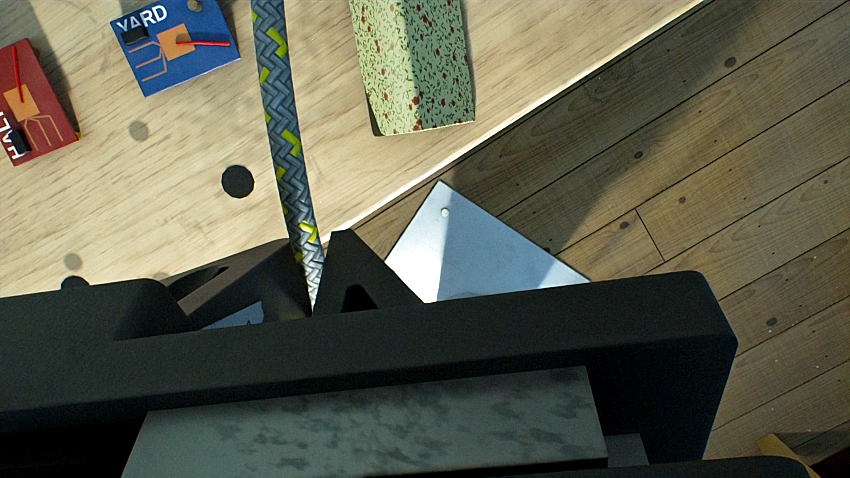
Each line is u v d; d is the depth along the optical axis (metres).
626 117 1.167
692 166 1.187
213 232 0.317
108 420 0.053
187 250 0.320
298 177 0.091
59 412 0.052
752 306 1.255
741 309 1.258
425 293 1.252
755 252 1.227
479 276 1.240
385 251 1.244
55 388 0.052
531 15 0.287
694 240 1.224
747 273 1.238
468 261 1.233
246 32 0.292
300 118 0.302
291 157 0.089
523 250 1.224
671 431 0.054
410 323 0.050
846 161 1.178
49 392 0.052
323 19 0.290
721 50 1.133
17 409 0.051
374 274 0.094
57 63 0.298
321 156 0.306
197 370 0.051
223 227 0.316
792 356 1.281
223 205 0.313
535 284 1.241
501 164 1.195
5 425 0.053
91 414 0.052
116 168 0.310
